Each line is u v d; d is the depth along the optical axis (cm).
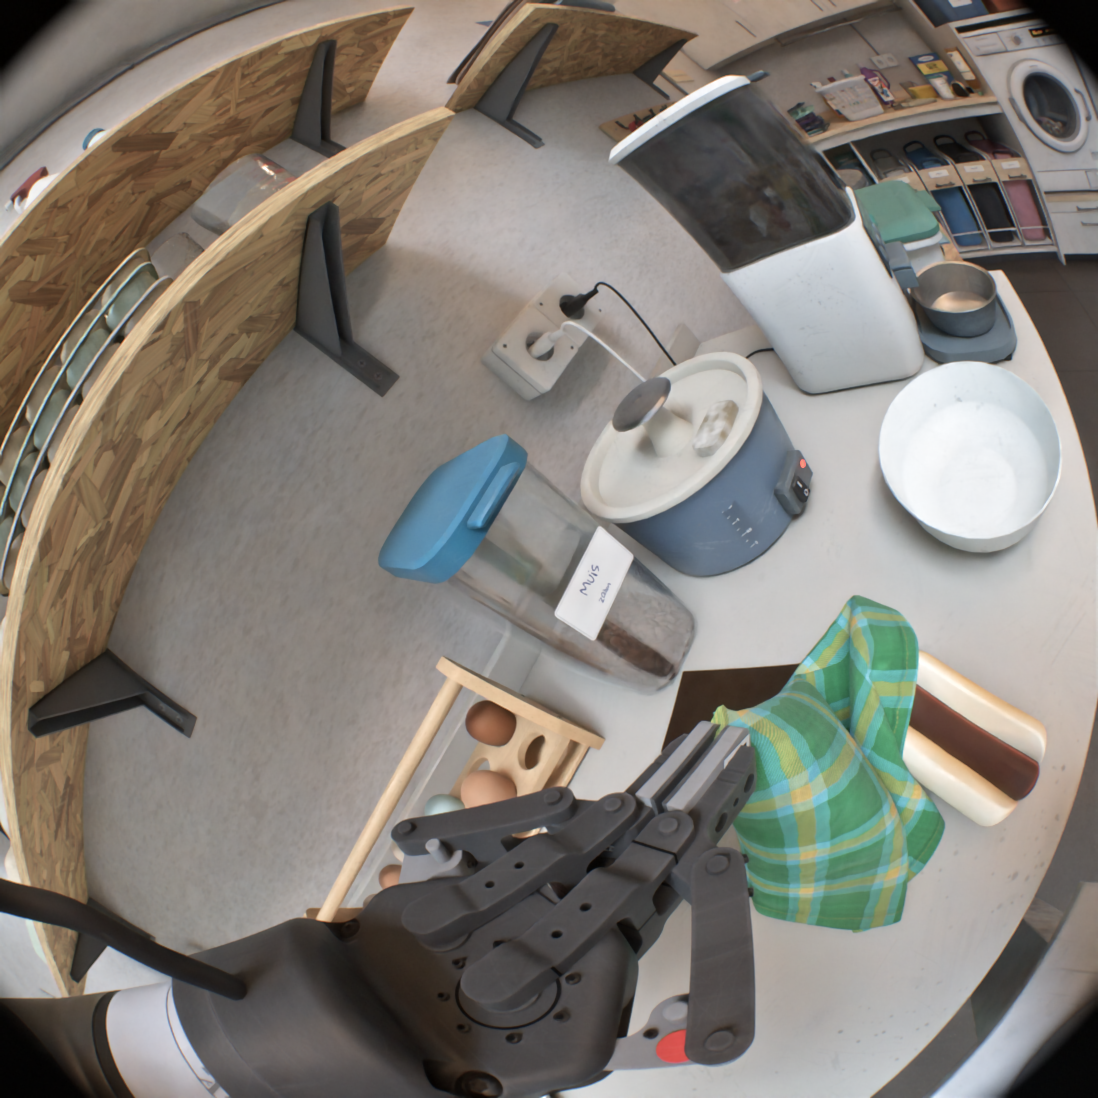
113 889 17.9
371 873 41.4
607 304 61.0
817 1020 7.3
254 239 17.9
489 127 49.1
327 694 42.3
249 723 37.3
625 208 63.7
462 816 11.4
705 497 31.7
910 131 68.1
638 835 8.9
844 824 12.4
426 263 46.5
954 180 59.1
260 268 21.9
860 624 20.7
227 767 35.1
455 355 49.3
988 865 7.1
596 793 34.6
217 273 17.0
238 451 37.1
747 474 31.2
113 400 14.3
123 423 16.9
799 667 26.4
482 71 34.3
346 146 37.8
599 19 27.5
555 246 56.1
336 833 41.3
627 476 41.6
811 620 29.2
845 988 8.3
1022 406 15.1
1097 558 8.2
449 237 47.8
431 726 35.0
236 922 30.2
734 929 5.2
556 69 46.6
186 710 33.0
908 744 15.2
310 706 41.2
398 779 33.3
